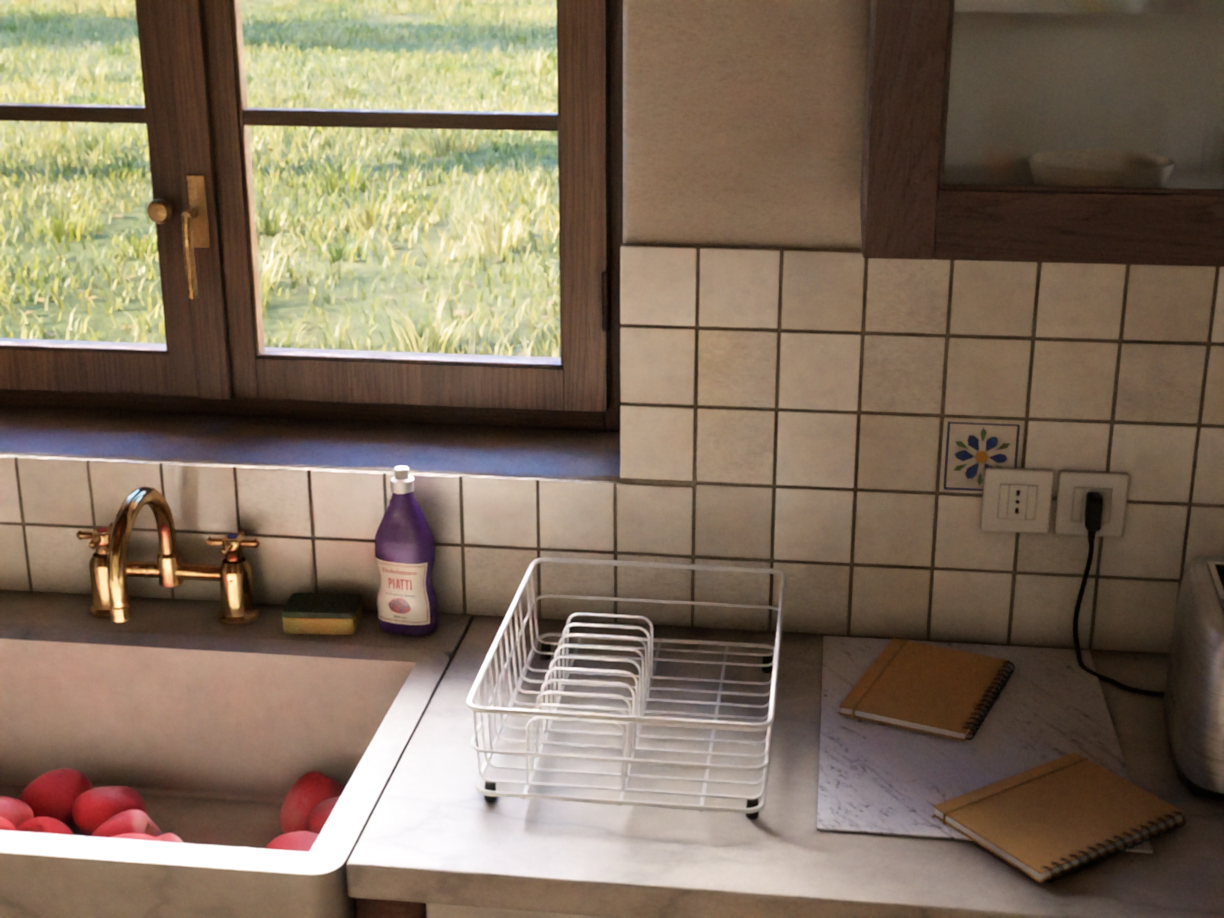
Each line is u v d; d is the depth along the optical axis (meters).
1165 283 1.994
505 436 2.350
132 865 1.692
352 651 2.154
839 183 2.018
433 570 2.242
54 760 2.239
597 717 1.717
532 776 1.810
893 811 1.773
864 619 2.181
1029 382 2.057
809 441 2.114
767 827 1.749
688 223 2.058
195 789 2.224
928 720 1.938
